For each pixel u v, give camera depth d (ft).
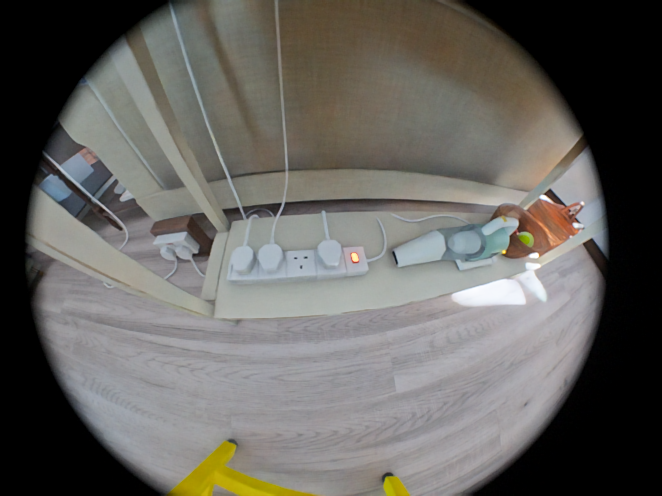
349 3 0.378
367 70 0.709
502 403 0.883
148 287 0.549
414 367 1.253
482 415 0.872
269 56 0.610
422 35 0.475
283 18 0.437
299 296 1.132
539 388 0.833
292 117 0.981
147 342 1.269
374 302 1.106
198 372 1.193
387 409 1.064
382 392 1.154
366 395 1.149
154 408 0.910
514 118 0.773
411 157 1.311
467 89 0.701
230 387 1.156
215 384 1.154
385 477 0.681
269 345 1.395
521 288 1.595
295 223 1.482
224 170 1.287
